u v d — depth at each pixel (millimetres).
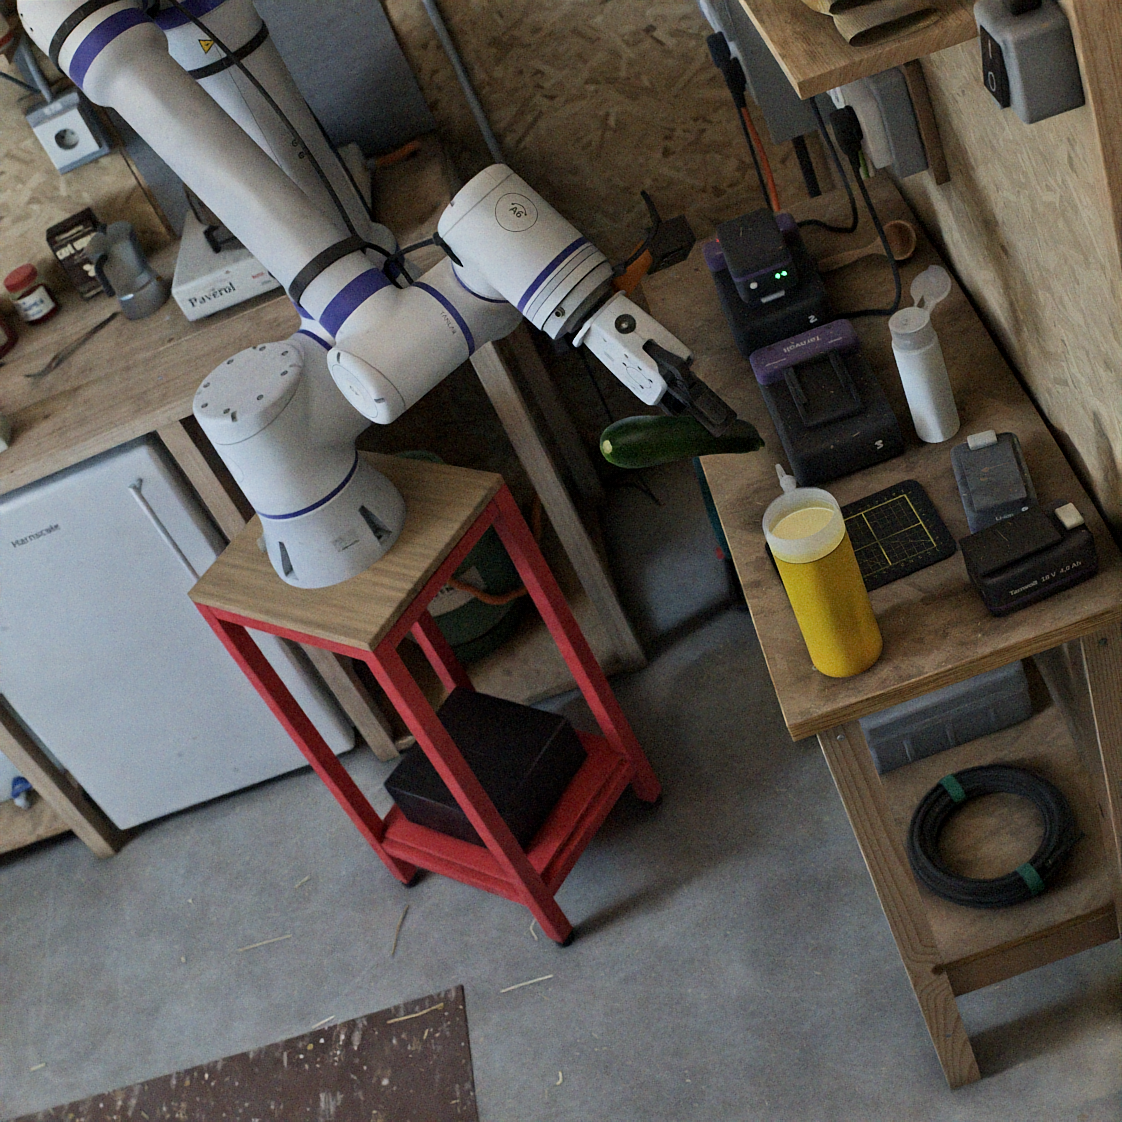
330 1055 2523
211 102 1705
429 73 2680
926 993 1949
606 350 1616
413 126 2734
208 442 2744
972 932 2057
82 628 2671
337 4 2571
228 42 1818
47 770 2876
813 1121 2161
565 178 2845
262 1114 2483
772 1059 2253
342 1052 2519
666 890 2532
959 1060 2070
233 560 2273
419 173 2641
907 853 2159
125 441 2420
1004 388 1785
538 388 3047
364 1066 2485
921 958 1896
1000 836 2145
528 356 2997
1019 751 2232
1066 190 1275
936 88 1638
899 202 2115
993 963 2055
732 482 1834
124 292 2600
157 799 2960
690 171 2869
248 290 2499
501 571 2929
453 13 2616
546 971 2501
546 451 2580
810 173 2778
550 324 1615
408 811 2584
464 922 2626
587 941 2515
